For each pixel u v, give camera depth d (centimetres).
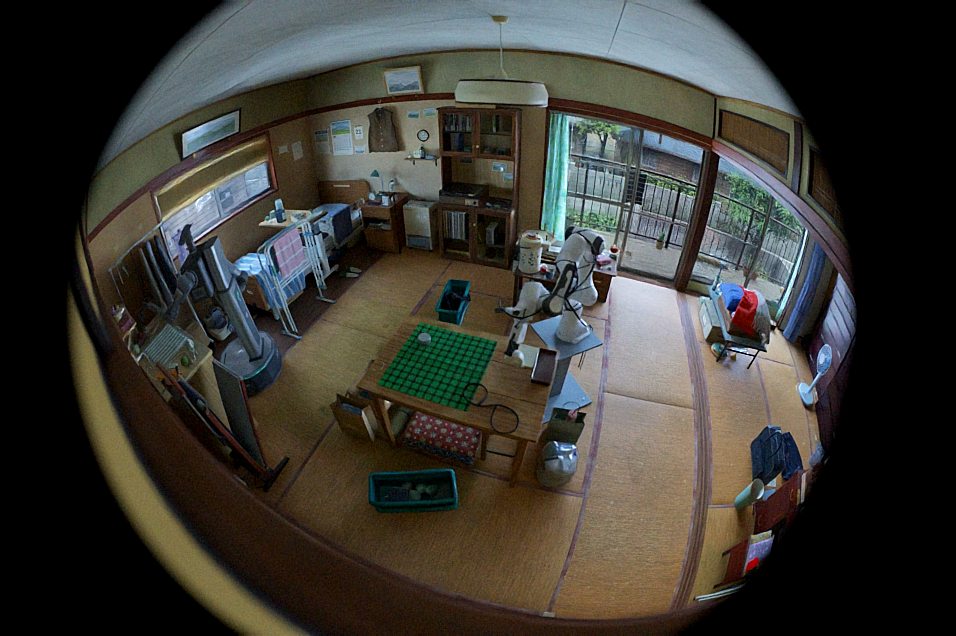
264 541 12.7
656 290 341.6
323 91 336.9
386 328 302.6
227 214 305.8
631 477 181.8
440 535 162.4
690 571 111.9
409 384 164.8
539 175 329.7
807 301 220.1
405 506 172.5
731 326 233.5
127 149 129.3
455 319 299.5
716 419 203.9
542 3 80.2
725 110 176.0
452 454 195.9
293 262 271.7
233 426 174.1
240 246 332.9
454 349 183.1
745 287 302.6
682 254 328.9
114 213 143.9
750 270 290.0
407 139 352.6
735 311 226.9
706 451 184.2
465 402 156.0
